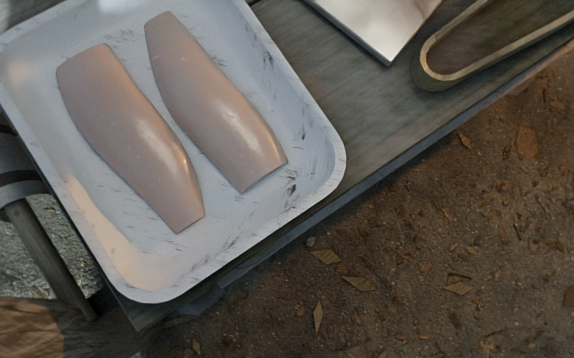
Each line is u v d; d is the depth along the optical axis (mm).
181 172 478
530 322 1371
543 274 1404
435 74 520
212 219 485
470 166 1445
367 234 1368
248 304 1293
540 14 582
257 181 492
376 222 1378
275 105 514
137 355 1237
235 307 1288
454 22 534
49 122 482
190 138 496
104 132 473
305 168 503
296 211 475
